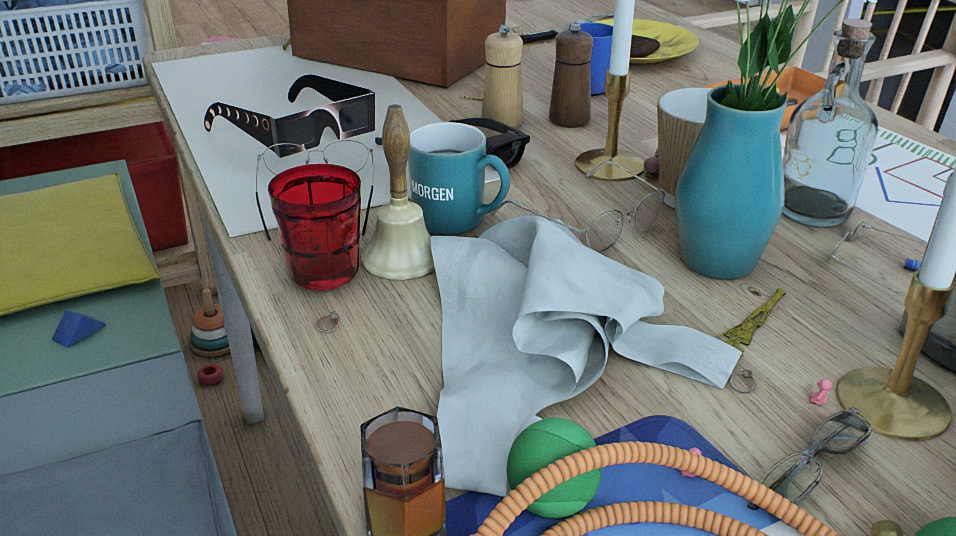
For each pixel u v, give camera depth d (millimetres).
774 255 874
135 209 1555
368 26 1267
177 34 3839
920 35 1518
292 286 826
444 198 877
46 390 1141
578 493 559
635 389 701
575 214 945
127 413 1104
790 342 754
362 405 684
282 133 1041
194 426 1049
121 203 1510
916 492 609
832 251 881
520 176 1022
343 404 685
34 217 1436
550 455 558
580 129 1137
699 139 795
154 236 2062
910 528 582
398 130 786
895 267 856
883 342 754
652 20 1539
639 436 654
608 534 576
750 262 825
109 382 1155
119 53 1822
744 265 824
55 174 1672
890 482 617
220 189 985
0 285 1273
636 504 580
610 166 1025
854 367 725
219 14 4093
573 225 925
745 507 596
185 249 2094
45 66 1792
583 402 688
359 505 598
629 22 946
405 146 796
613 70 976
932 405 676
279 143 1044
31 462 1032
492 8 1319
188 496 938
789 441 651
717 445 648
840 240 856
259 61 1345
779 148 779
